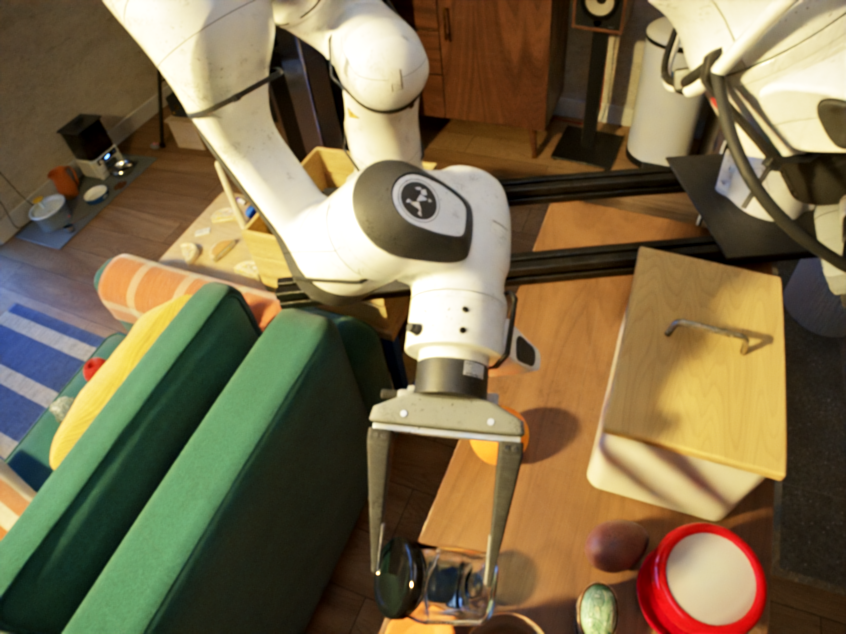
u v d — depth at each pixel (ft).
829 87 0.566
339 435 3.466
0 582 2.030
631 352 1.950
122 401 2.583
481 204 1.570
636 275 2.192
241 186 1.604
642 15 7.057
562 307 2.812
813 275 5.174
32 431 4.044
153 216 8.097
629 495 2.097
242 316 3.176
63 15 8.124
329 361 3.117
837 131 0.593
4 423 5.773
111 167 9.017
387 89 2.029
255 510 2.689
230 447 2.615
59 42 8.197
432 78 7.505
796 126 0.644
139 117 10.132
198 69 1.262
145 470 2.587
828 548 4.080
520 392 2.510
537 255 2.888
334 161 4.672
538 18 6.271
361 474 4.051
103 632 2.070
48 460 3.844
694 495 1.905
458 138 8.557
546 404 2.454
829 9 0.560
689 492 1.902
